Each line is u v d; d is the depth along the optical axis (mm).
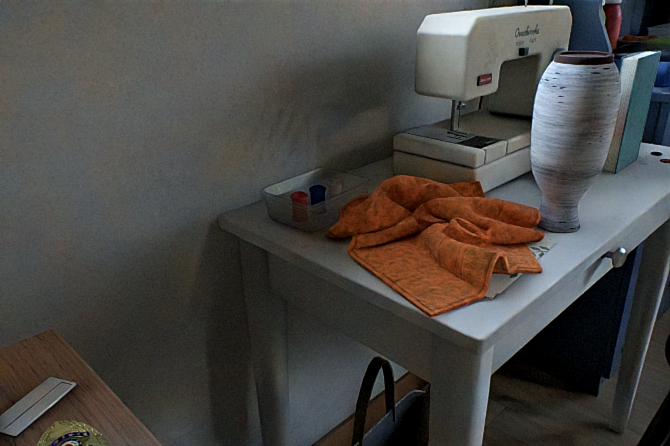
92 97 725
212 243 927
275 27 898
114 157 767
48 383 522
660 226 1202
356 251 762
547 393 1569
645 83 1029
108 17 712
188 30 793
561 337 1575
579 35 1302
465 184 911
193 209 881
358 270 721
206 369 995
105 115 743
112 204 783
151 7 747
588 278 901
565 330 1559
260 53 891
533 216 797
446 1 1198
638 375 1366
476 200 784
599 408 1514
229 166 908
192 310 936
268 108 933
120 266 819
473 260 664
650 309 1274
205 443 1045
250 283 937
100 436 462
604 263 940
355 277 704
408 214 785
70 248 759
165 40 773
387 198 791
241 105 892
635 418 1481
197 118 842
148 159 803
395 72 1142
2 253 700
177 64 795
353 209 843
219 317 983
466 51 864
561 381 1615
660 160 1116
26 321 745
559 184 778
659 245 1216
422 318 629
